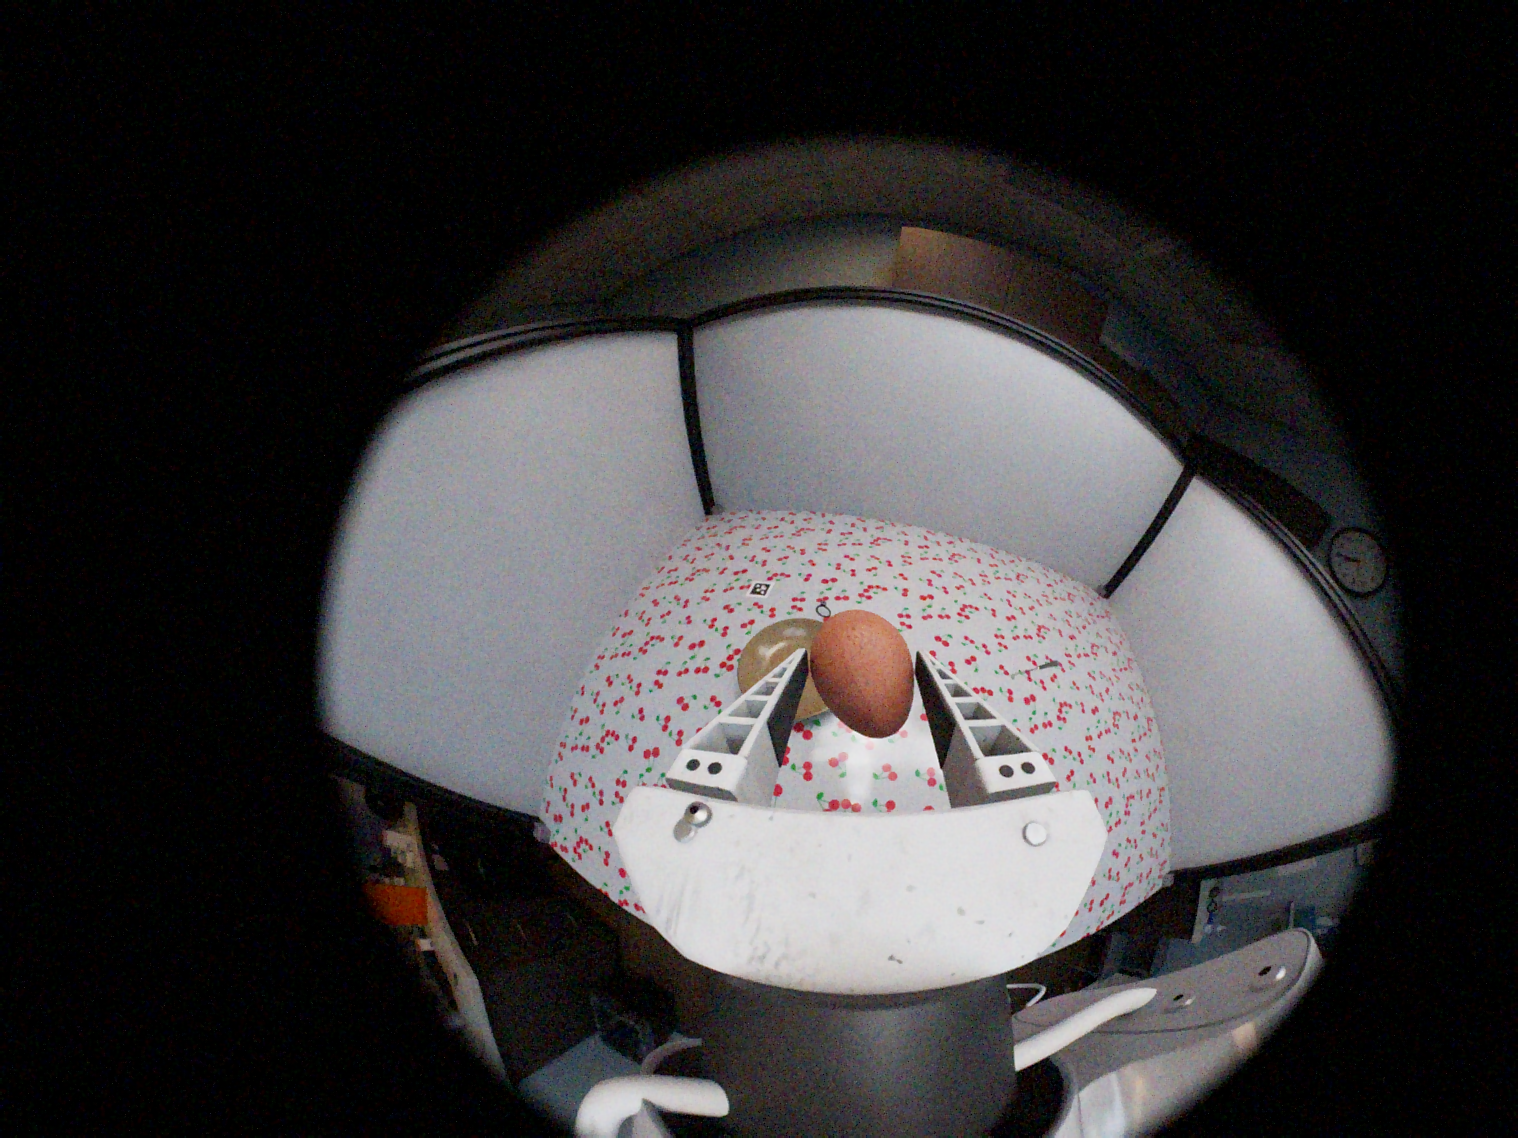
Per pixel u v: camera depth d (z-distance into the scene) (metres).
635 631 0.538
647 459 0.438
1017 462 0.582
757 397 0.481
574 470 0.223
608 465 0.316
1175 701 0.480
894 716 0.132
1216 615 0.286
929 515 0.843
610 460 0.313
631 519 0.495
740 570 0.676
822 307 0.204
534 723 0.279
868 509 0.859
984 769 0.063
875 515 0.878
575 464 0.215
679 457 0.565
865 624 0.134
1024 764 0.062
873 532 0.831
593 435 0.212
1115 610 0.836
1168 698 0.516
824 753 0.450
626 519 0.475
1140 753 0.490
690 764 0.061
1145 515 0.500
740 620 0.582
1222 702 0.262
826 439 0.633
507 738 0.188
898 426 0.572
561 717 0.374
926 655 0.138
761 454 0.676
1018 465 0.590
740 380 0.413
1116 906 0.261
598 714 0.413
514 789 0.181
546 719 0.320
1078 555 0.800
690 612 0.584
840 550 0.755
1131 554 0.667
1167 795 0.410
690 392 0.390
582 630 0.430
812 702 0.481
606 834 0.291
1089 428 0.363
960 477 0.690
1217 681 0.291
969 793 0.068
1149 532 0.537
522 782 0.212
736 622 0.578
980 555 0.842
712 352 0.288
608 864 0.260
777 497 0.835
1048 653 0.634
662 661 0.504
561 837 0.241
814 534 0.795
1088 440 0.401
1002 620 0.673
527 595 0.228
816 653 0.138
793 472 0.744
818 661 0.136
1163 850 0.312
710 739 0.077
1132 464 0.374
